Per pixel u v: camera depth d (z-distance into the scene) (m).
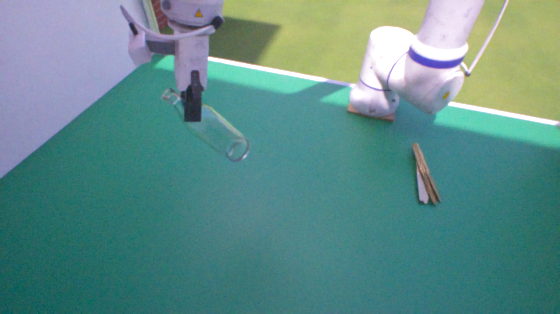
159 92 1.286
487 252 0.796
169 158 1.022
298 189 0.935
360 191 0.931
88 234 0.826
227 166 0.999
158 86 1.317
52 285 0.732
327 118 1.173
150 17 1.370
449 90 0.918
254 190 0.932
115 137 1.092
